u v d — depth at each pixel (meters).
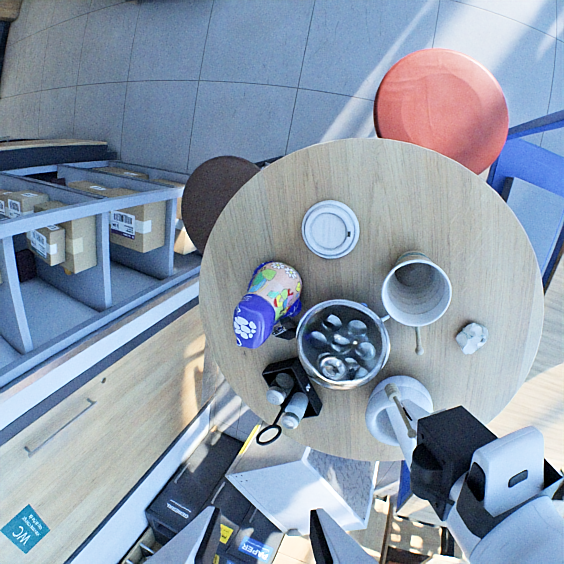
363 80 1.275
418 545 1.760
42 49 1.893
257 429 1.497
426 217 0.436
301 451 1.079
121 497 1.379
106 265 1.020
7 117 2.332
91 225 0.936
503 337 0.443
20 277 1.145
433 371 0.510
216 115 1.594
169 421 1.710
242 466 1.237
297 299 0.529
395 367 0.536
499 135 0.588
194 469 2.032
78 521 1.054
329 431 0.643
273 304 0.477
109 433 1.186
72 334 0.907
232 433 2.432
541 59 0.910
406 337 0.510
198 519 0.077
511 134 0.898
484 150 0.614
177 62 1.558
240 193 0.535
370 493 1.204
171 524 1.614
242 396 0.701
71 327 0.994
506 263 0.409
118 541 1.425
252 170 0.851
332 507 1.072
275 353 0.623
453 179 0.403
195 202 0.947
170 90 1.636
